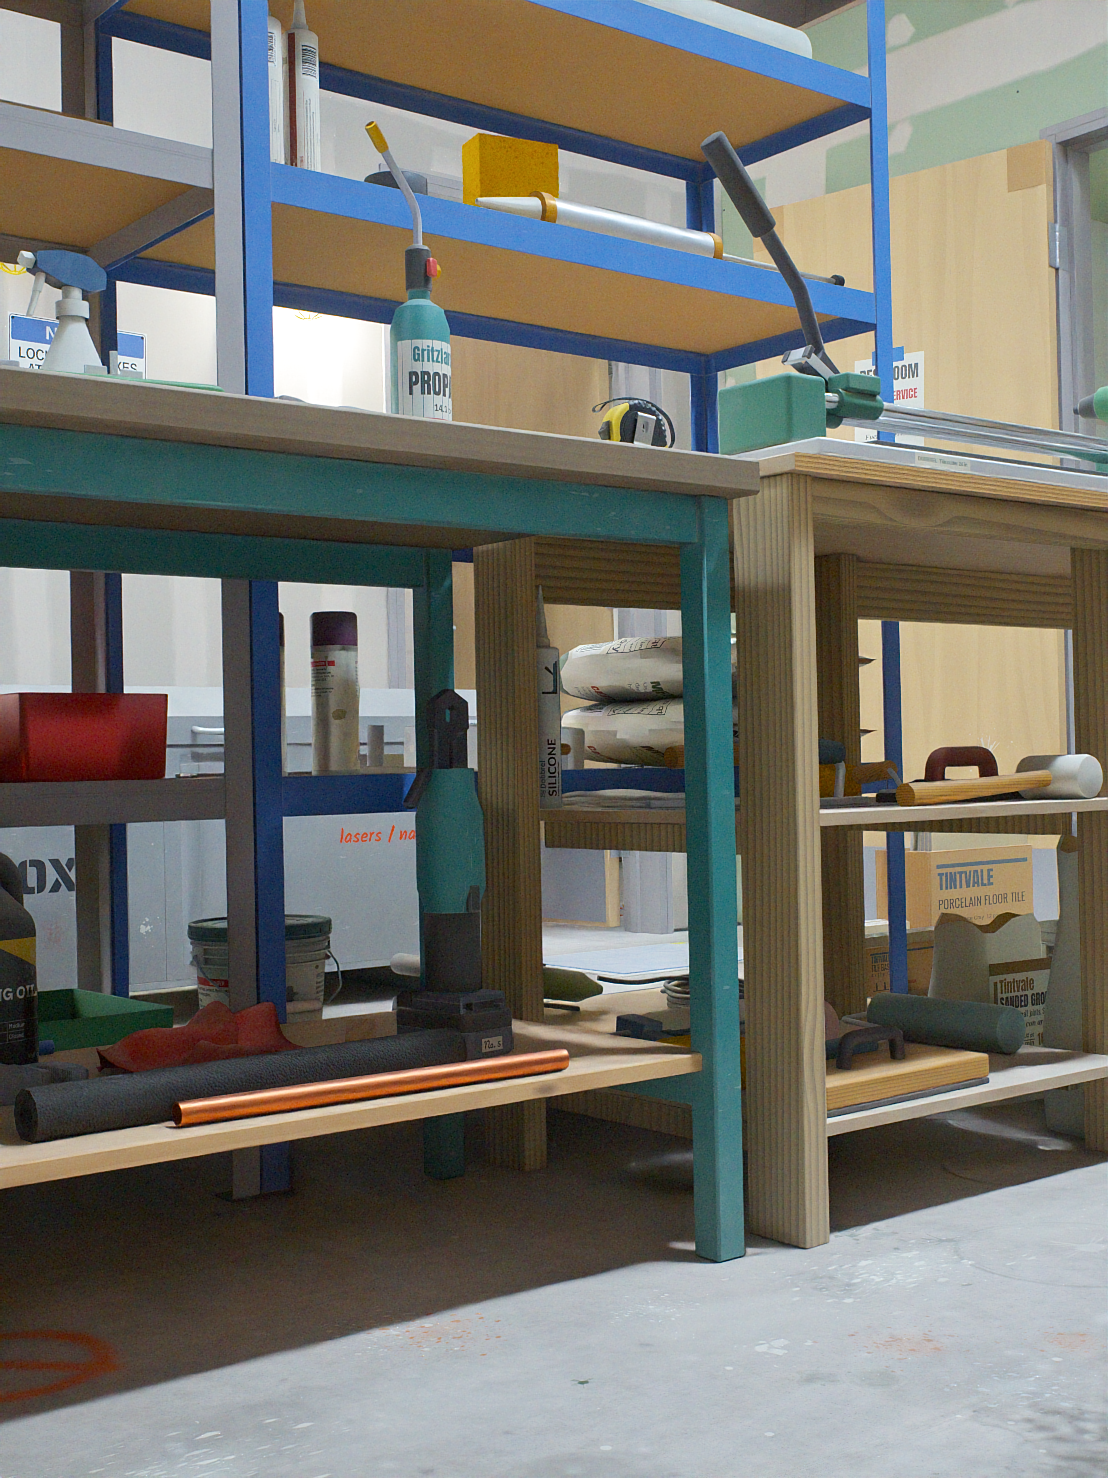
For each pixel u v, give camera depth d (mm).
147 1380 1557
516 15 2666
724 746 1902
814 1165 1937
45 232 2498
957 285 4819
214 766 3748
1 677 4210
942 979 2735
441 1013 1905
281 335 4701
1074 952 2482
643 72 2897
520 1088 1748
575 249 2572
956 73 4969
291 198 2282
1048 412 4655
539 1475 1331
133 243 2463
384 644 4878
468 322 3008
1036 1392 1482
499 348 5972
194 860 3706
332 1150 2479
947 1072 2119
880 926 3368
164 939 3668
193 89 4557
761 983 1977
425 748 2301
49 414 1413
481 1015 1893
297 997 2498
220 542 2118
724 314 3038
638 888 5535
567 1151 2440
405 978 4266
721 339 3218
